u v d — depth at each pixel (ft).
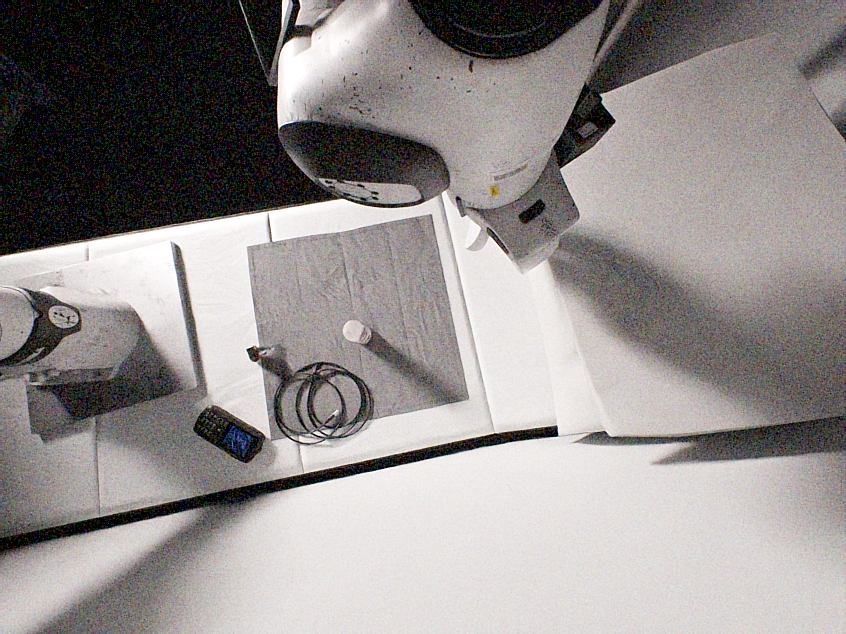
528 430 1.724
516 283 1.792
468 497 1.233
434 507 1.207
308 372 1.775
